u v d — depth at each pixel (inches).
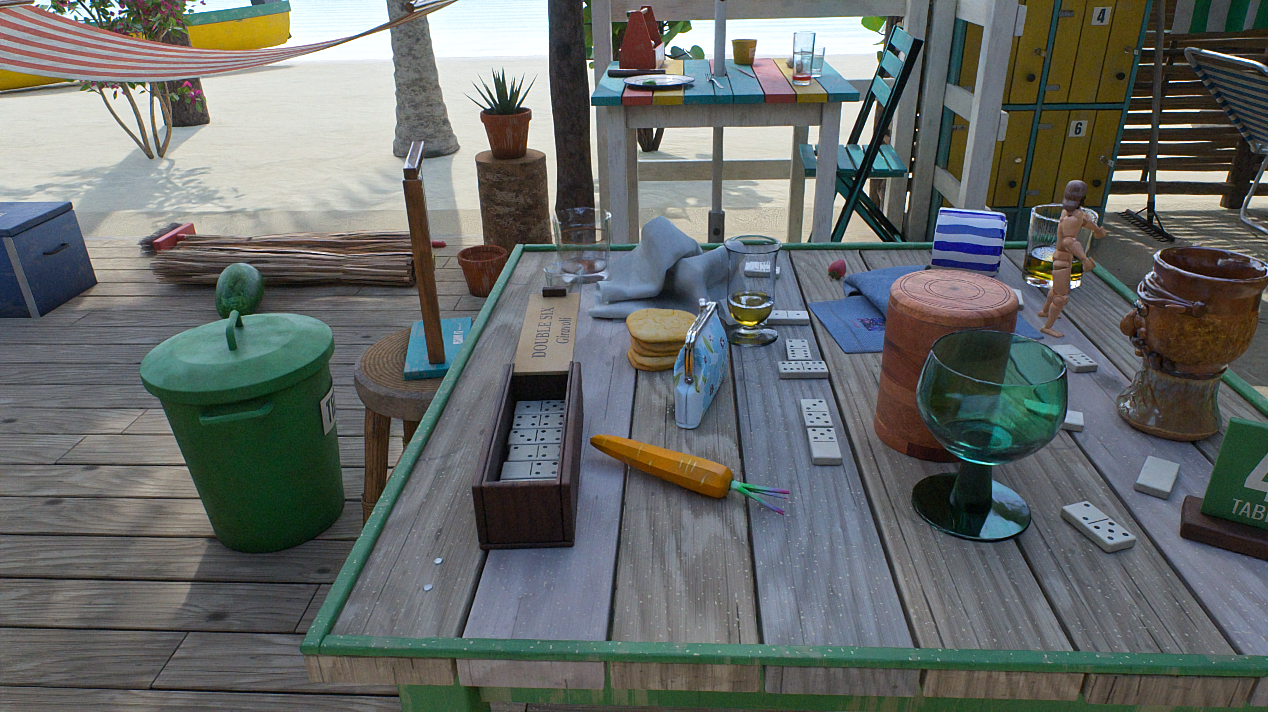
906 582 24.93
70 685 59.94
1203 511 26.37
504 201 131.08
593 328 41.53
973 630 23.17
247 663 61.27
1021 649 22.52
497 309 44.00
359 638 23.01
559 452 27.16
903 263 48.54
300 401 68.07
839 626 23.42
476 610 24.31
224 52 128.74
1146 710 25.26
